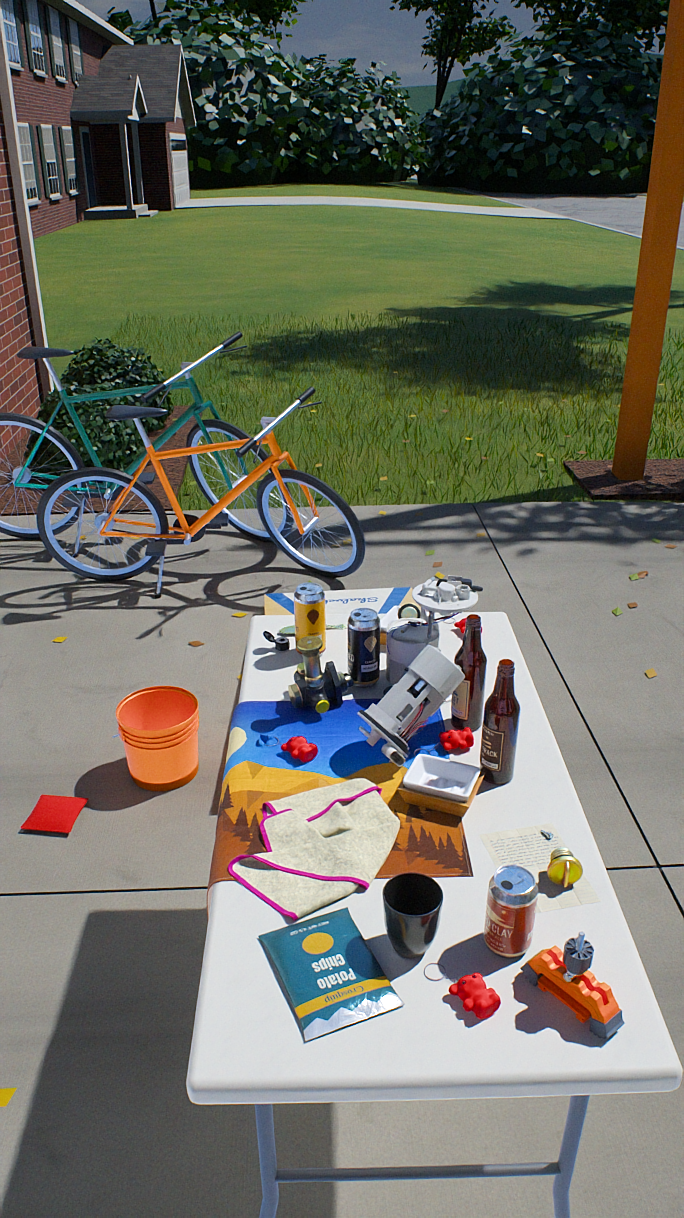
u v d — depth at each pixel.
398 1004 1.164
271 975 1.213
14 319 5.879
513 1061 1.093
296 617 1.922
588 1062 1.090
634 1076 1.079
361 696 1.825
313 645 1.689
